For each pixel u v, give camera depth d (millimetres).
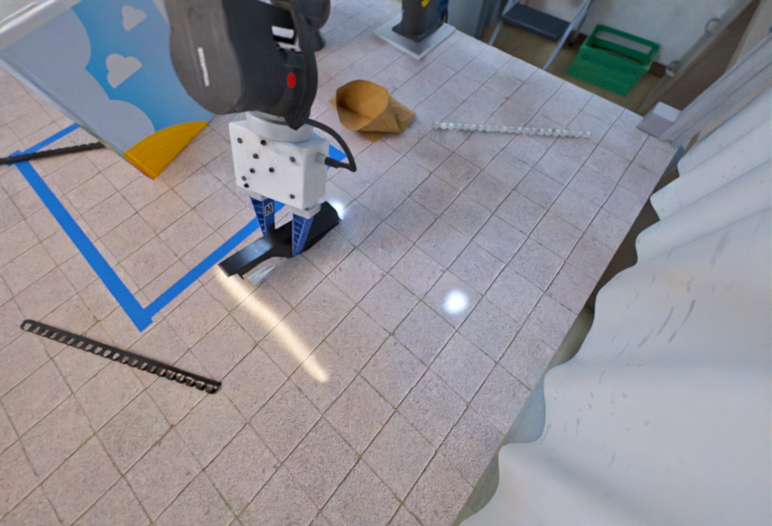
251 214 445
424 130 518
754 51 376
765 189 275
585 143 503
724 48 1101
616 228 432
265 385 344
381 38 624
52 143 508
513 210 446
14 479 307
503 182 469
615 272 941
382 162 487
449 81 574
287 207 450
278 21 206
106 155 496
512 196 457
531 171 478
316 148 283
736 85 406
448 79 576
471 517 290
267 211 350
